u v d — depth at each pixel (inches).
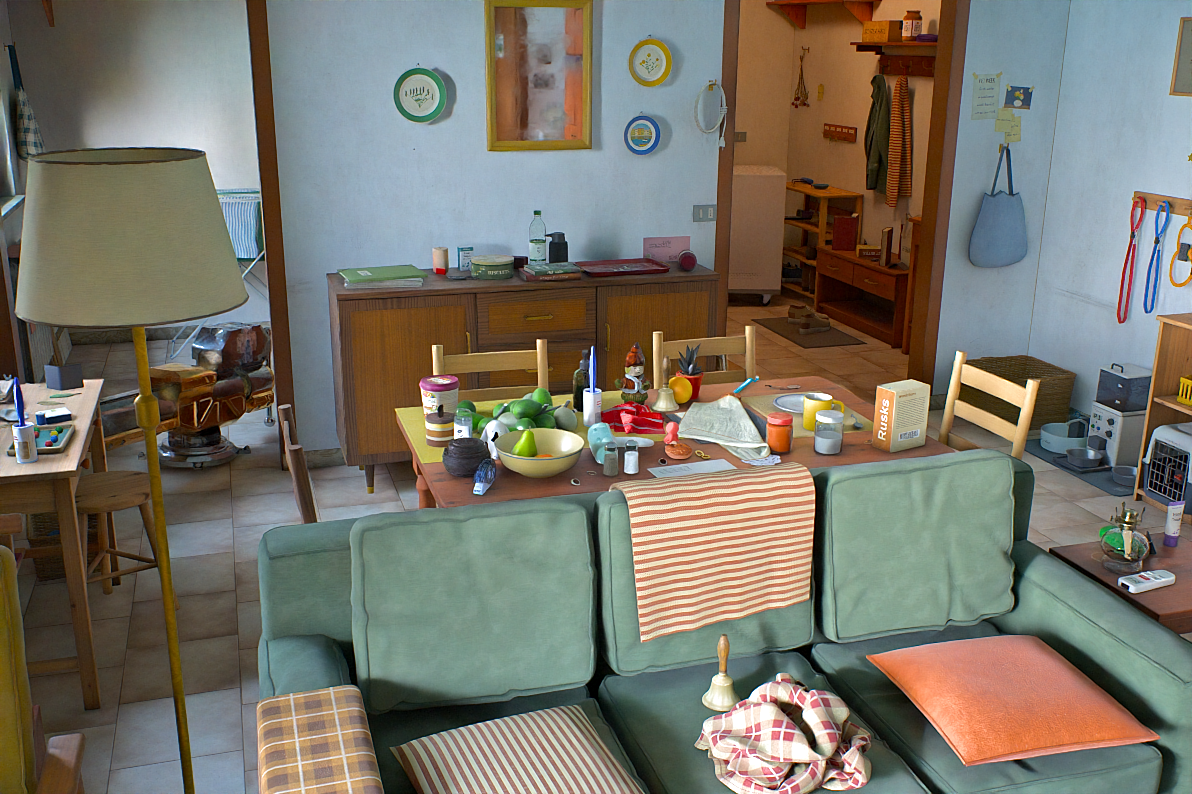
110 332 284.86
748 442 125.12
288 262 192.76
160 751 122.57
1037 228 233.55
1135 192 208.49
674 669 105.38
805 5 342.80
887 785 89.37
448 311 184.61
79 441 129.63
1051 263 232.44
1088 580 109.40
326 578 97.31
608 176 204.54
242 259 279.07
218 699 132.28
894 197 299.32
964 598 108.76
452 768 84.03
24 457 122.60
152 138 275.57
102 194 77.35
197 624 149.12
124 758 121.34
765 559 101.58
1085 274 223.46
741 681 103.01
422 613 93.67
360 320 180.92
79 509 140.13
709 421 133.44
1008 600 110.38
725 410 137.45
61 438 129.65
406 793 87.83
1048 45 222.52
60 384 147.92
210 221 82.48
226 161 281.81
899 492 105.71
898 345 286.03
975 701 92.33
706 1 200.76
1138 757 93.34
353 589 93.56
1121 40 209.74
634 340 195.37
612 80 199.90
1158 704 95.41
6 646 78.91
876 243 316.95
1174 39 198.20
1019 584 112.00
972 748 88.79
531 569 96.13
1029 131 226.67
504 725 89.25
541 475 115.59
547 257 205.50
